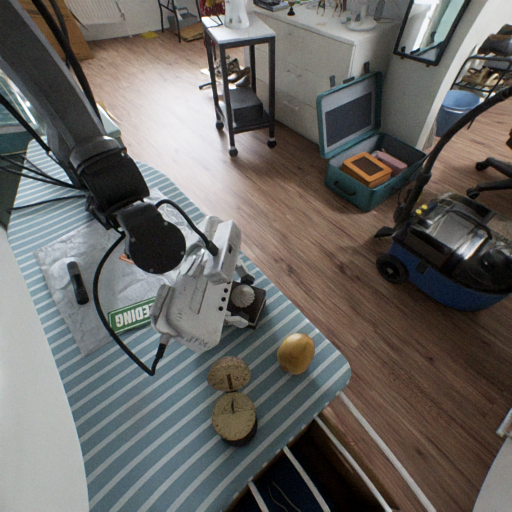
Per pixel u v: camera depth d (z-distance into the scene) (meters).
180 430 0.394
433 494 1.037
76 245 0.594
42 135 0.886
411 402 1.193
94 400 0.418
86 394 0.423
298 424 0.397
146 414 0.406
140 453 0.379
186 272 0.406
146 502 0.354
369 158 1.914
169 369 0.443
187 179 2.086
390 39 1.824
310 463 1.070
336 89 1.708
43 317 0.498
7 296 0.068
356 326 1.396
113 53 3.569
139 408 0.411
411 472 1.062
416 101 1.883
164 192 0.691
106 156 0.336
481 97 2.419
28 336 0.065
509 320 1.407
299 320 0.489
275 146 2.324
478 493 1.052
